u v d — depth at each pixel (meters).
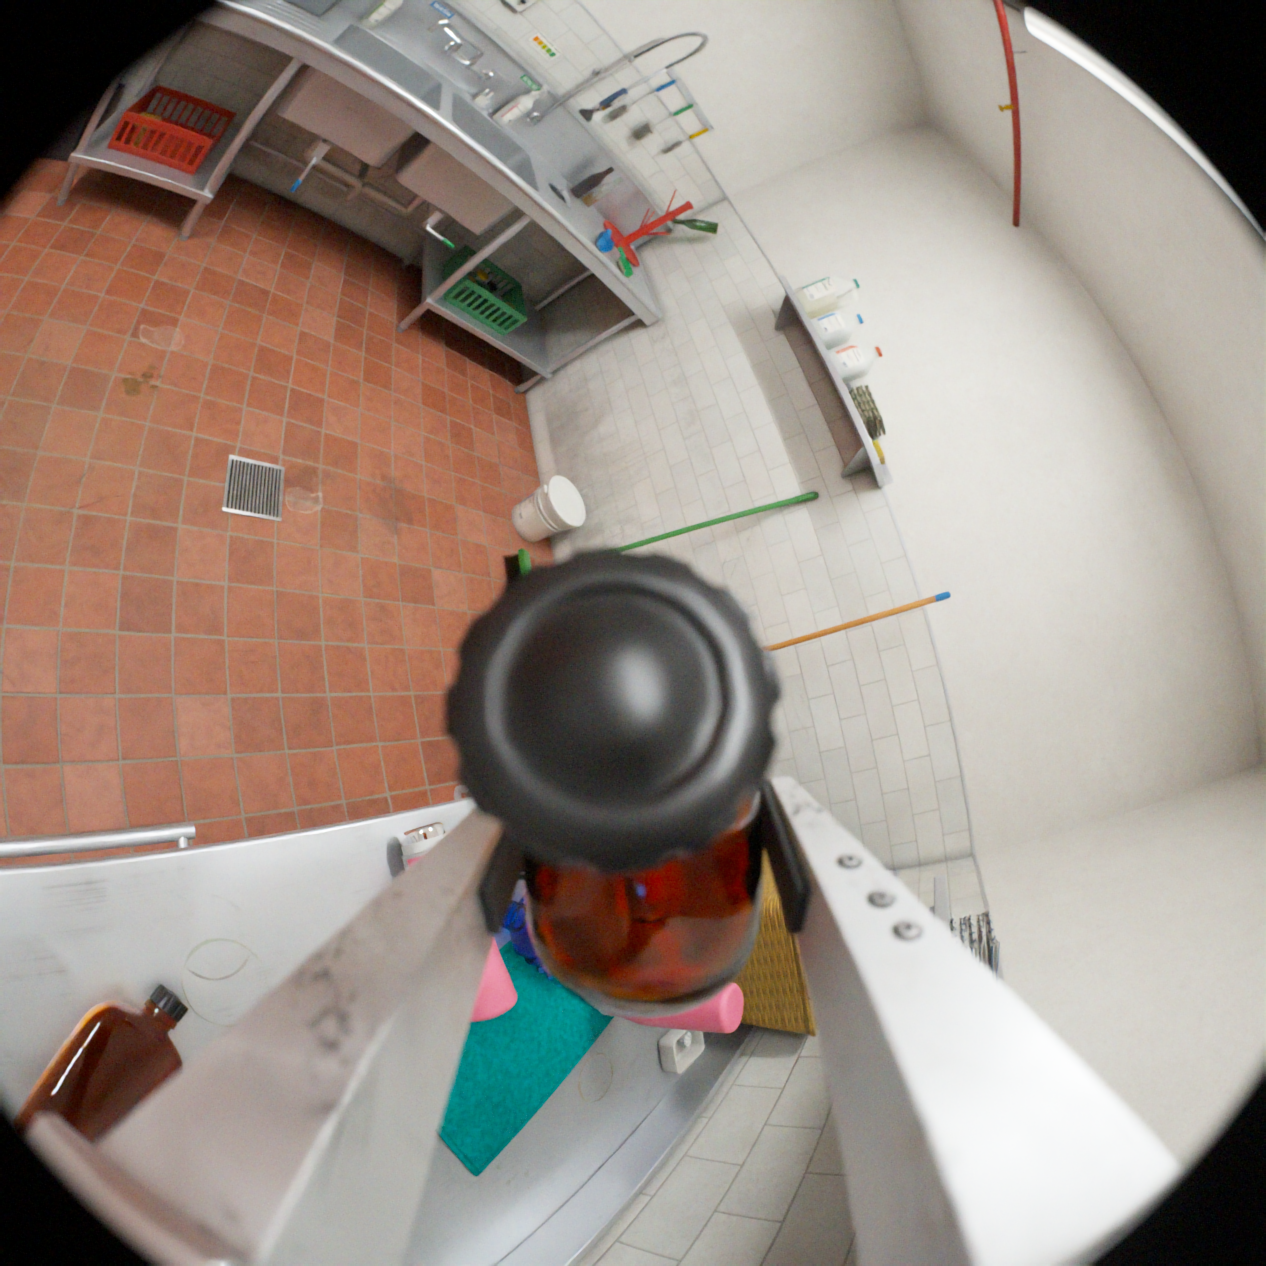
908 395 1.609
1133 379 1.089
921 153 1.419
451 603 1.861
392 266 1.937
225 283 1.166
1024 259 1.265
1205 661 0.995
